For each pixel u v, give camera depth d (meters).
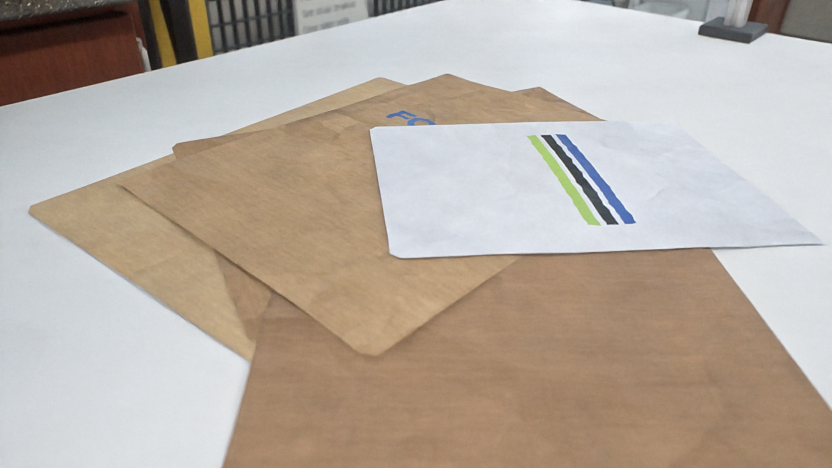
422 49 0.686
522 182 0.411
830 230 0.378
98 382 0.263
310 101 0.546
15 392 0.258
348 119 0.503
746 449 0.239
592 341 0.289
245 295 0.310
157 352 0.279
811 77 0.625
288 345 0.279
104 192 0.399
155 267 0.331
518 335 0.291
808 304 0.317
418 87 0.574
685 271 0.337
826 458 0.236
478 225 0.364
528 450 0.236
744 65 0.655
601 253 0.349
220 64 0.628
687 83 0.604
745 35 0.722
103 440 0.239
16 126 0.487
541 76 0.615
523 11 0.846
